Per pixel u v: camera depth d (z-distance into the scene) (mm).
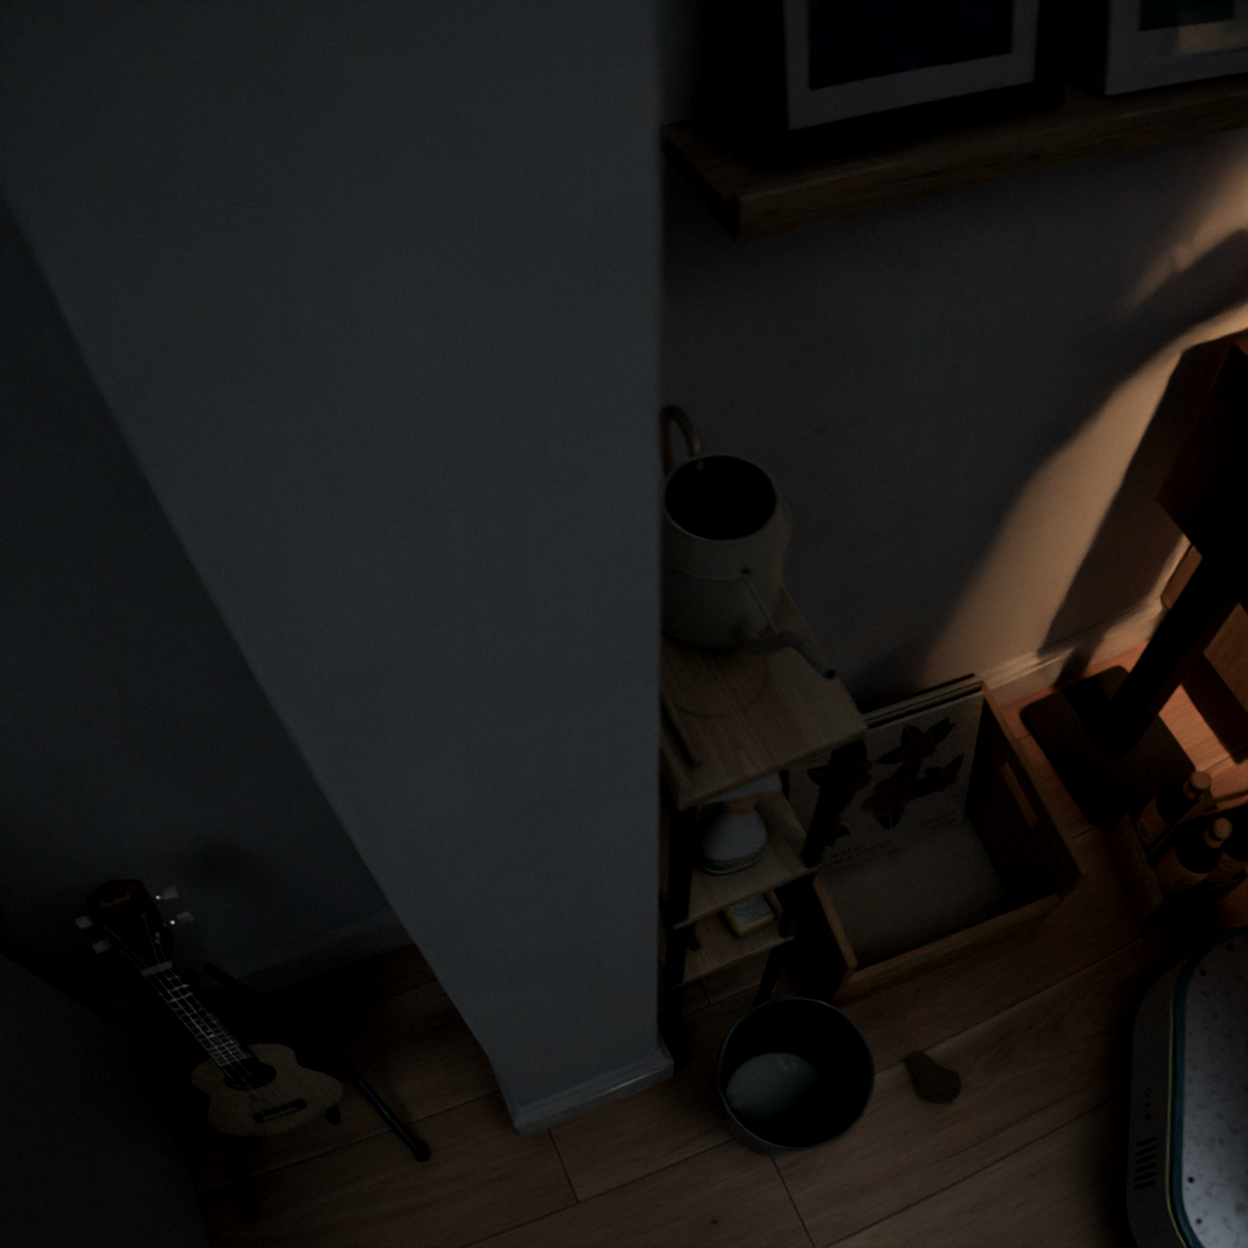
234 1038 1253
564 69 324
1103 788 1810
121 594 912
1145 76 778
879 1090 1570
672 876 1013
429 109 318
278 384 377
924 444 1213
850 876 1755
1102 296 1124
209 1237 1463
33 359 705
